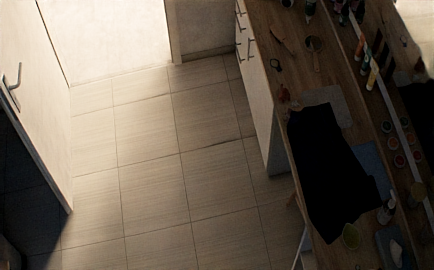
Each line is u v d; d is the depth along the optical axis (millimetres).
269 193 2959
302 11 2597
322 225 1988
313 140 2191
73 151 3174
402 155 1904
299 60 2426
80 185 3046
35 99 2479
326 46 2467
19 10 2347
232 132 3185
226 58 3494
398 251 1831
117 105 3339
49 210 2967
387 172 2093
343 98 2298
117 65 3517
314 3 2402
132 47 3595
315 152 2160
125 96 3373
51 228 2905
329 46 2466
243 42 3024
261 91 2687
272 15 2589
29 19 2531
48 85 2804
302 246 2267
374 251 1917
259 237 2824
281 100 2297
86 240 2860
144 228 2885
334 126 2213
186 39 3322
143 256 2799
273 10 2608
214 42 3408
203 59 3500
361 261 1900
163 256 2794
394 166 1880
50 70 2901
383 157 1921
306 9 2446
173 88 3385
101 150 3167
